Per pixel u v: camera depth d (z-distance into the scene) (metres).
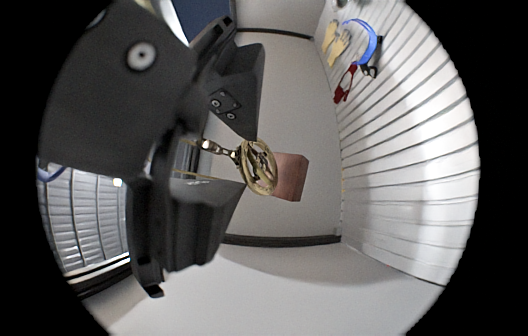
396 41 0.084
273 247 0.386
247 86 0.061
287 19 0.485
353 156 0.392
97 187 2.162
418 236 0.101
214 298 0.138
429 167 0.104
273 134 0.477
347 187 0.416
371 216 0.283
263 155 0.157
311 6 0.335
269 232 0.423
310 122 0.490
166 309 0.079
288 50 0.570
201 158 0.457
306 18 0.445
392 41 0.099
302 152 0.469
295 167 0.167
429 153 0.103
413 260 0.088
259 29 0.578
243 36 0.593
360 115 0.346
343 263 0.241
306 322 0.087
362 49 0.234
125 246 3.184
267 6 0.395
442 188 0.064
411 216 0.138
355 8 0.130
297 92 0.513
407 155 0.169
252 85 0.059
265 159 0.156
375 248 0.221
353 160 0.391
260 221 0.428
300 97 0.509
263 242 0.395
